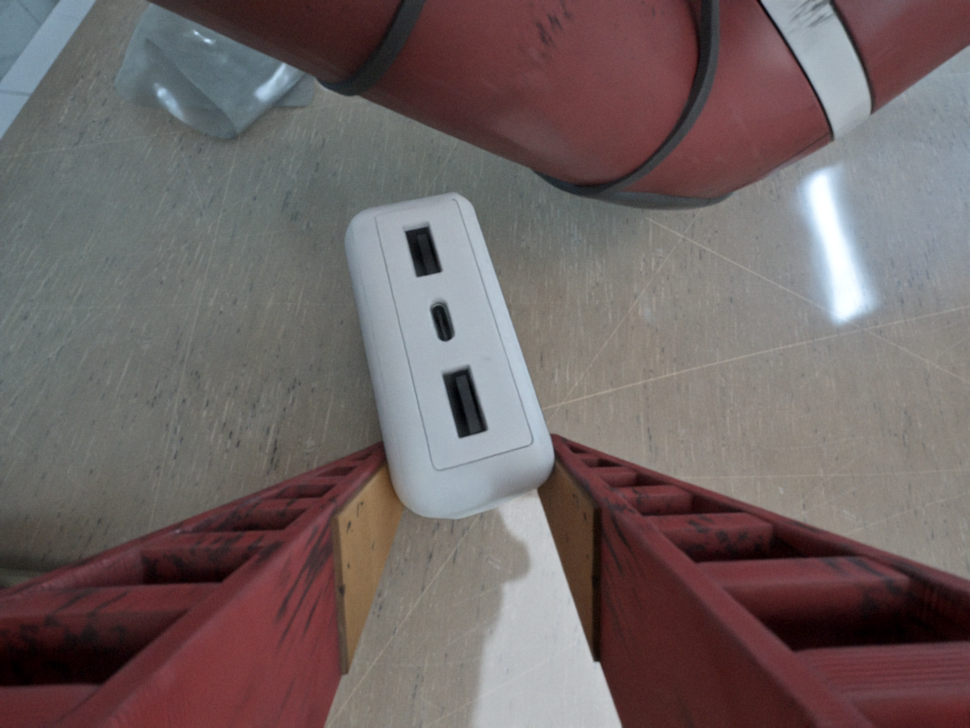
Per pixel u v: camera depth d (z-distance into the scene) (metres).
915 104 0.331
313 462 0.212
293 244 0.256
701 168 0.144
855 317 0.260
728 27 0.125
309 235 0.259
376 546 0.068
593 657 0.053
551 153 0.122
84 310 0.234
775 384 0.241
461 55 0.086
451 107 0.101
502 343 0.077
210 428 0.215
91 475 0.205
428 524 0.205
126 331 0.231
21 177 0.263
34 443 0.208
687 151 0.134
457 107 0.100
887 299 0.266
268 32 0.080
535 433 0.071
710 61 0.116
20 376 0.220
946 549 0.214
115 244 0.250
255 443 0.214
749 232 0.278
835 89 0.133
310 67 0.092
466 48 0.085
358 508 0.058
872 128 0.319
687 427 0.229
